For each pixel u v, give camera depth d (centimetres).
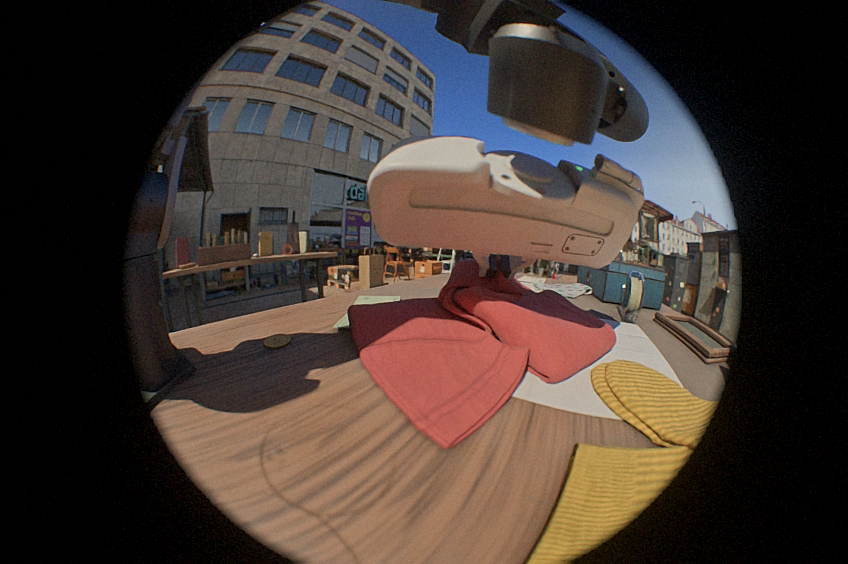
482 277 18.8
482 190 9.7
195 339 8.3
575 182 9.1
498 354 12.2
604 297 28.7
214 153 226.8
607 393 7.0
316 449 5.1
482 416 7.7
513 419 7.6
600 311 24.0
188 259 63.8
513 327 12.5
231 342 10.6
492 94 5.6
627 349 11.7
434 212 11.6
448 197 10.8
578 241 11.2
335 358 12.5
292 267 377.0
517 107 5.1
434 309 18.9
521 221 11.0
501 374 10.5
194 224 246.9
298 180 557.5
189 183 139.0
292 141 475.7
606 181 7.8
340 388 9.5
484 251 14.1
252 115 288.4
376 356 12.6
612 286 27.5
